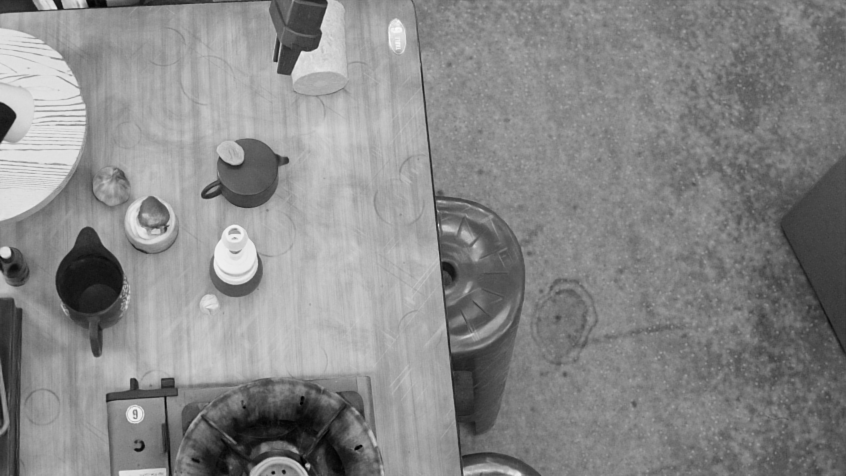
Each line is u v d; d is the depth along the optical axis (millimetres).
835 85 3052
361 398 1796
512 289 2291
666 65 3007
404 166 2014
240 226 1949
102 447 1815
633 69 2992
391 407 1888
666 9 3058
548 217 2844
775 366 2797
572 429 2695
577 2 3032
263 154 1919
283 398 1744
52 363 1845
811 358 2814
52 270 1890
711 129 2967
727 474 2704
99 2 2191
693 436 2722
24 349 1846
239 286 1857
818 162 2976
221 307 1905
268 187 1904
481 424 2608
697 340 2794
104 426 1825
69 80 1898
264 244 1945
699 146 2948
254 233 1949
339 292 1935
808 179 2958
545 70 2961
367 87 2050
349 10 2091
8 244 1893
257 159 1915
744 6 3090
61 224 1914
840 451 2751
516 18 2997
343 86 2017
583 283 2804
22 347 1846
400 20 2097
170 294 1901
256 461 1824
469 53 2951
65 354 1851
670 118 2962
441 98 2905
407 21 2098
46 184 1841
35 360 1843
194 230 1938
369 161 2010
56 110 1880
